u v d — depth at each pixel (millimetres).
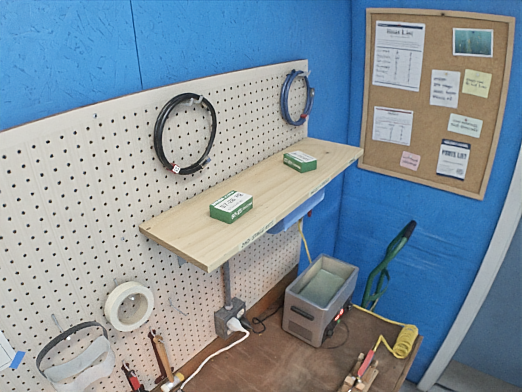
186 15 663
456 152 1103
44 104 515
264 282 1185
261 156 949
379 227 1499
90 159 577
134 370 768
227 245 602
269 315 1233
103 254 652
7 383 553
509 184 981
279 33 903
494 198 1043
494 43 851
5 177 476
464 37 922
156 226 684
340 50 1208
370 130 1354
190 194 784
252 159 921
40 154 509
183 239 633
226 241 614
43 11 464
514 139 919
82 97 560
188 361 993
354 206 1566
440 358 1416
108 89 591
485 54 888
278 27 893
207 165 798
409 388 1598
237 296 1074
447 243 1256
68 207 570
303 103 1043
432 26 994
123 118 632
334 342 1078
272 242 1139
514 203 972
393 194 1387
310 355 1046
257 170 893
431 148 1178
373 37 1181
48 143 514
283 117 959
